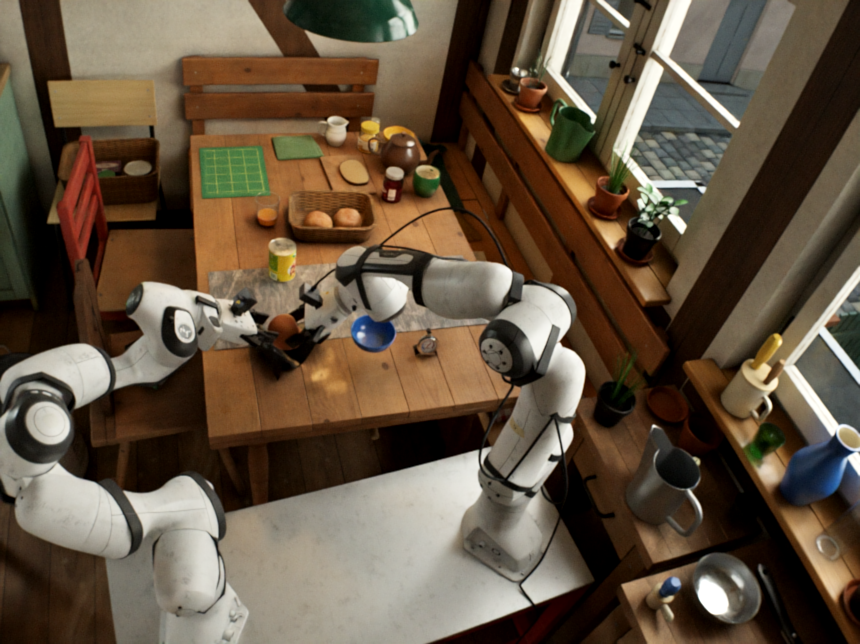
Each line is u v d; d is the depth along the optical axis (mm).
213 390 1601
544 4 2378
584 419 1676
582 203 2044
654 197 1754
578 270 2197
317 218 2030
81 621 1830
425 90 2908
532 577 1556
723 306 1608
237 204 2107
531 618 2094
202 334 1385
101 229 2295
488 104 2714
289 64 2591
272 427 1559
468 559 1563
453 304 1239
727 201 1561
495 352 1140
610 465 1590
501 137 2628
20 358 1963
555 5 2323
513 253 2643
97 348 1170
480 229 2714
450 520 1627
